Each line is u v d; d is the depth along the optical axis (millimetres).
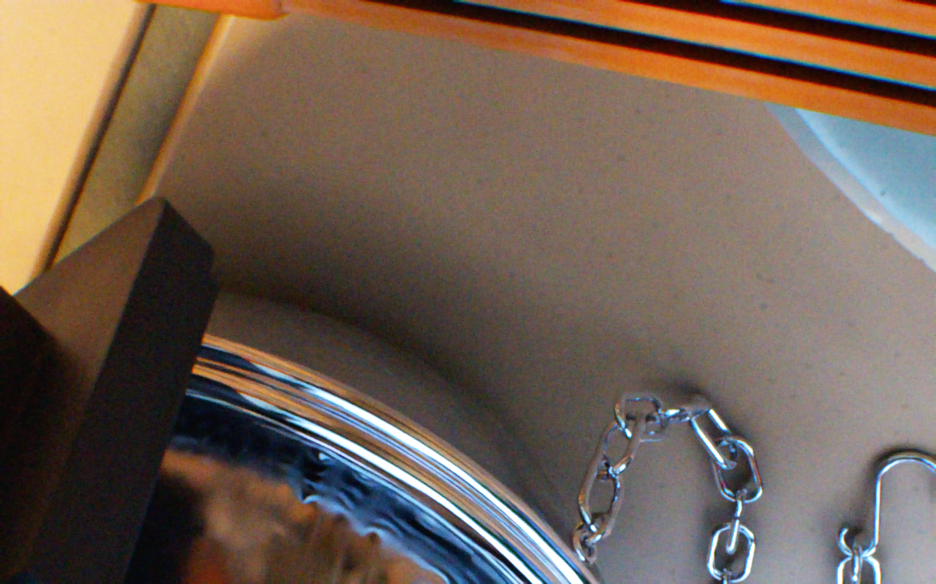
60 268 144
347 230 181
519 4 100
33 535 114
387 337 189
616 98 164
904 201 111
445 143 172
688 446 189
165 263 135
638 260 175
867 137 110
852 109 95
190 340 136
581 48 101
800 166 164
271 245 184
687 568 200
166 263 135
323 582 149
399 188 176
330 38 167
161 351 130
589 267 177
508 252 178
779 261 172
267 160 177
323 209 180
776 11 95
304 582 148
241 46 169
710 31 96
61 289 141
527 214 175
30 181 185
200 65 172
